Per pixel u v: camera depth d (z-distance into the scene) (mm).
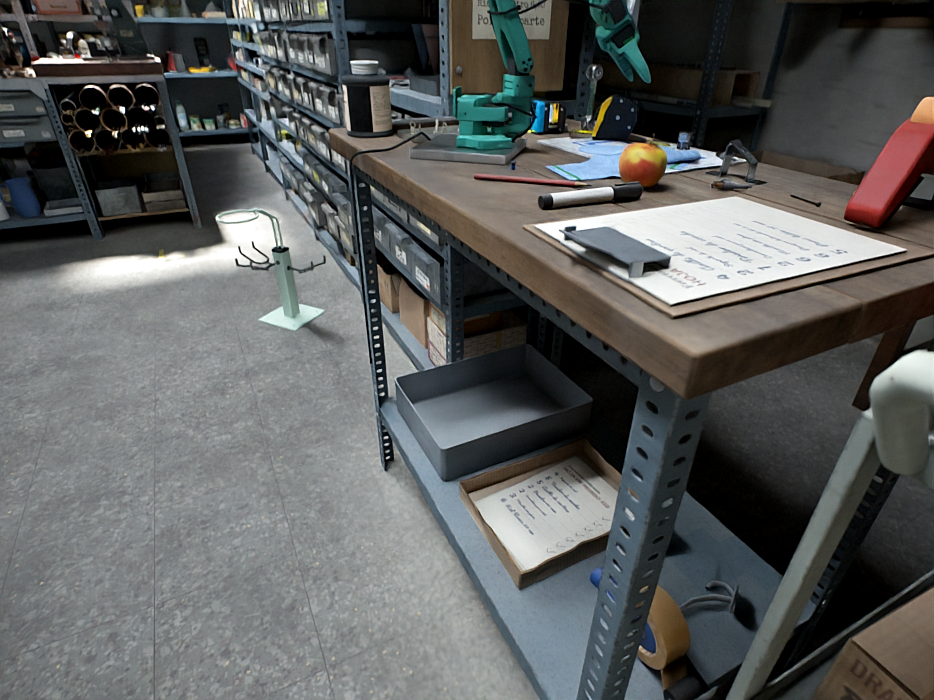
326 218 2677
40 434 1648
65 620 1136
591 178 753
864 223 566
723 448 1625
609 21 827
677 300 405
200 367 1979
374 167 880
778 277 444
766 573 997
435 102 1302
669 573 995
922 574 1254
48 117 2794
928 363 245
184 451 1589
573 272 466
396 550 1296
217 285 2603
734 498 1451
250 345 2119
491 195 678
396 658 1074
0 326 2230
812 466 1562
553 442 1294
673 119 2859
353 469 1532
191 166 4781
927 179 1927
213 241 3132
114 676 1039
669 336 372
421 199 725
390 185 828
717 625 909
